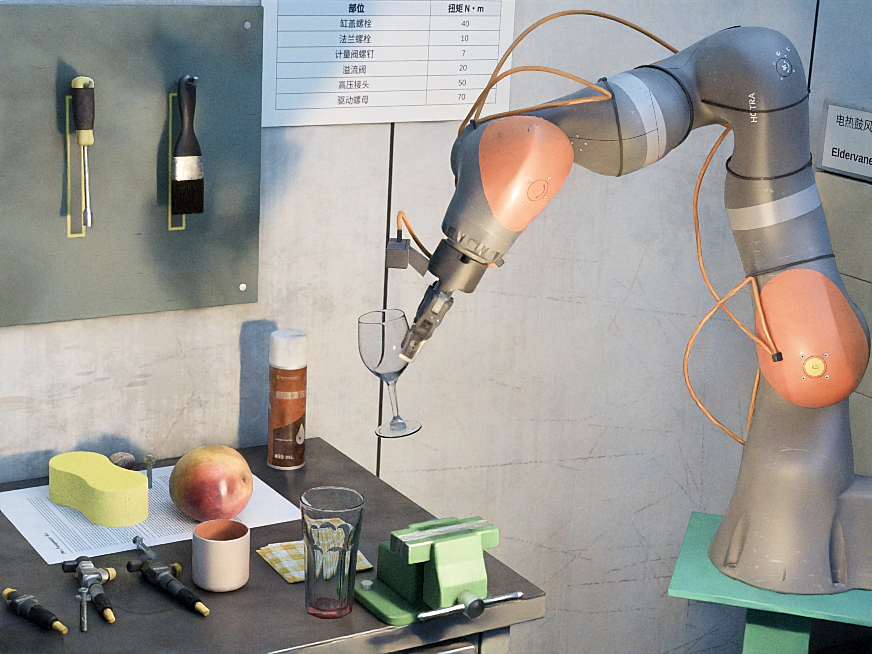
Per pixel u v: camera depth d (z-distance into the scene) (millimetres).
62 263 2551
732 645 3615
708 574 2460
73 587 2230
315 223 2788
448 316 2983
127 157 2562
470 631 2237
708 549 2542
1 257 2498
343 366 2893
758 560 2421
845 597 2404
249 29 2612
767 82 2235
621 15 3009
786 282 2314
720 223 3270
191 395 2750
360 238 2842
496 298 3029
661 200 3174
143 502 2457
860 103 3078
